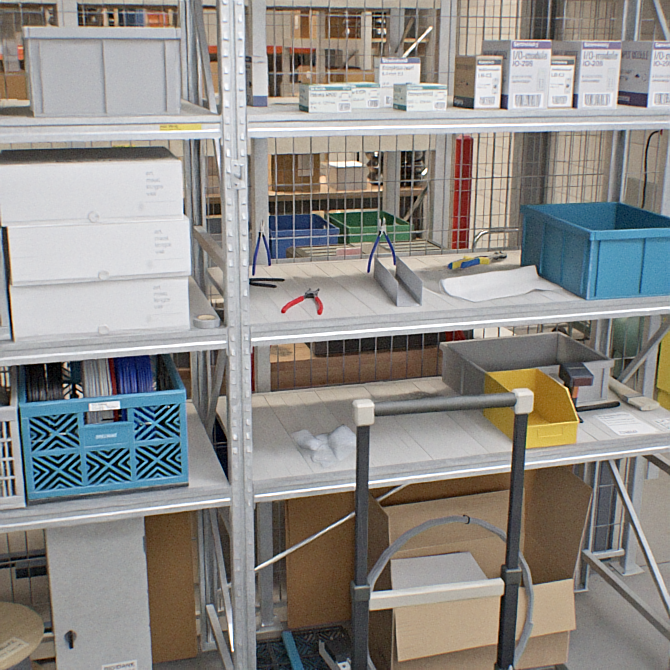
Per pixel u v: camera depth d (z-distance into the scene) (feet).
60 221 6.597
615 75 7.494
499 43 7.364
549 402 8.652
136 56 6.480
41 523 7.101
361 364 10.895
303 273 8.743
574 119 7.389
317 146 15.068
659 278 7.991
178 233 6.806
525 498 10.696
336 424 8.656
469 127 7.166
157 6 16.059
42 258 6.585
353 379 10.919
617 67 7.479
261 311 7.520
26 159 6.723
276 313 7.475
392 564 9.742
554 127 7.352
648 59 7.584
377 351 10.833
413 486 10.282
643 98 7.684
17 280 6.576
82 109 6.478
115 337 6.874
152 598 9.559
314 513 10.036
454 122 7.134
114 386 7.508
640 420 8.789
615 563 11.543
